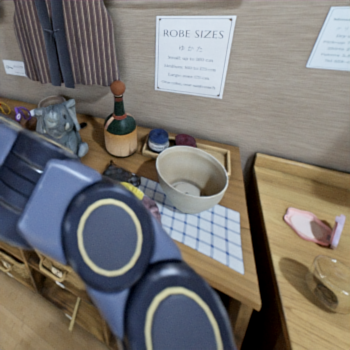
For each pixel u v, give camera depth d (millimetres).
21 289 1252
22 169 155
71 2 725
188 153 668
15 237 142
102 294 135
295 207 642
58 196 149
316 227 595
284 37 596
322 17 550
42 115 737
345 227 596
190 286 135
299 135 684
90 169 160
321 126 650
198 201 535
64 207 147
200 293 135
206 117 787
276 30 597
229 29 640
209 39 674
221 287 486
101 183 152
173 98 812
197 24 670
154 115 879
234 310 552
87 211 143
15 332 1123
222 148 774
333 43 561
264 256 629
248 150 773
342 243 569
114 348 990
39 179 151
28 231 142
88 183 152
